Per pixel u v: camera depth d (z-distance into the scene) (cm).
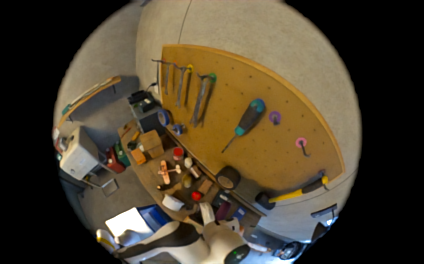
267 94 17.8
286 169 22.3
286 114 16.7
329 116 8.6
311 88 10.3
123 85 72.8
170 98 46.5
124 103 89.1
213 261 5.6
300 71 10.4
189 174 65.7
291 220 29.6
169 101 48.8
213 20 13.5
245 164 34.4
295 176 20.3
